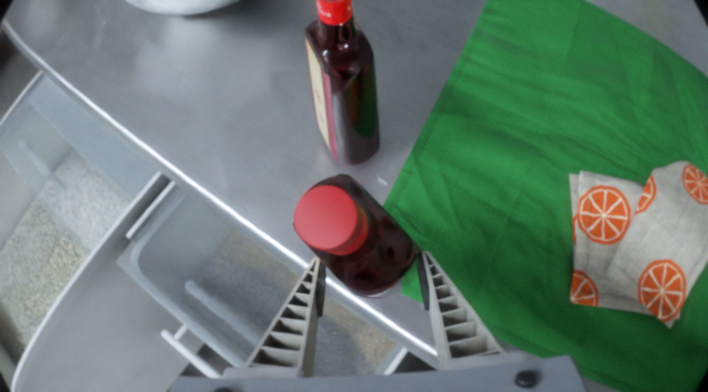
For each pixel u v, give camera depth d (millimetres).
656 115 441
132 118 457
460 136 435
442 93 453
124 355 822
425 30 486
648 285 370
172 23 505
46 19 532
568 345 360
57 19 528
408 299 382
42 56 503
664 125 436
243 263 832
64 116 710
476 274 387
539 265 387
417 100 453
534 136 433
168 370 1031
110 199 847
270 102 457
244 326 755
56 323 587
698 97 451
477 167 423
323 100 360
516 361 154
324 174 426
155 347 918
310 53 340
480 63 467
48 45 510
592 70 463
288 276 849
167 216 646
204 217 727
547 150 427
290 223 409
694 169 389
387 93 457
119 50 494
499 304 376
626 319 365
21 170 791
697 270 355
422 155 429
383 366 563
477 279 385
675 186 380
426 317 376
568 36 480
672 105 446
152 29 503
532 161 424
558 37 479
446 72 465
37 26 529
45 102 725
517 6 498
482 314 373
